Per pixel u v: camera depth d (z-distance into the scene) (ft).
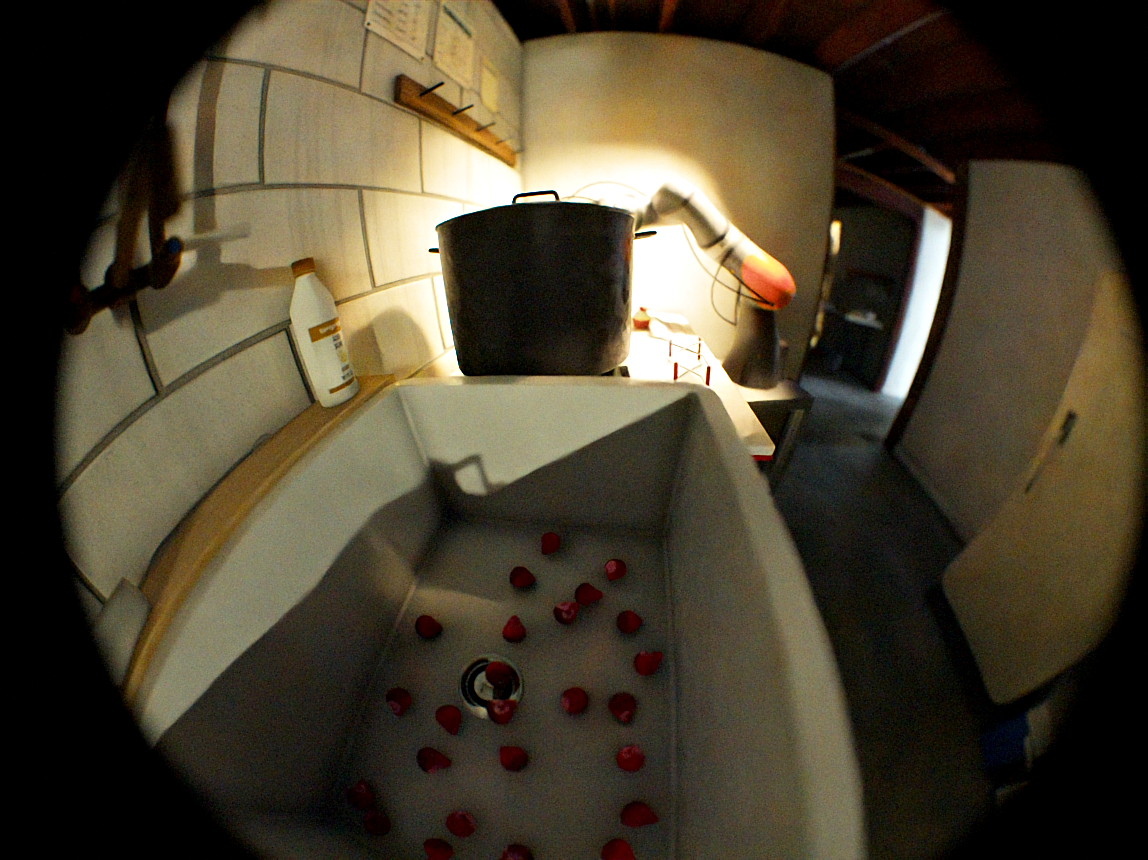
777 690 0.339
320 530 0.758
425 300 1.929
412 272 1.711
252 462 0.665
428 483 1.496
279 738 0.279
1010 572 1.117
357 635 0.828
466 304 1.201
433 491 1.543
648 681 0.970
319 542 0.745
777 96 2.153
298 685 0.466
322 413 0.963
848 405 7.321
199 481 0.454
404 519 1.271
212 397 0.515
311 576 0.679
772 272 2.482
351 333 1.274
